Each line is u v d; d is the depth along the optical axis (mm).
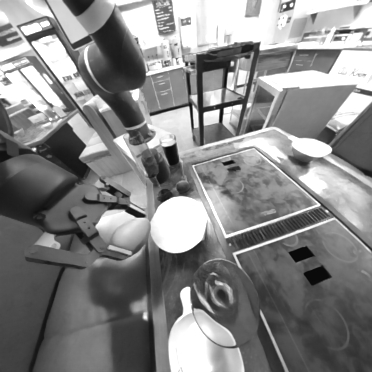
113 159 1570
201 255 295
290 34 2091
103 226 754
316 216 309
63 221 125
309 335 187
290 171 412
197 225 266
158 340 214
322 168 398
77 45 407
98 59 335
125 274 570
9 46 3520
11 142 101
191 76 2752
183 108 3230
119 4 2027
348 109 1574
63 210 129
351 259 239
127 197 210
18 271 470
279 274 248
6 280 431
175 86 2832
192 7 2282
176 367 167
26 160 107
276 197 361
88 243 145
